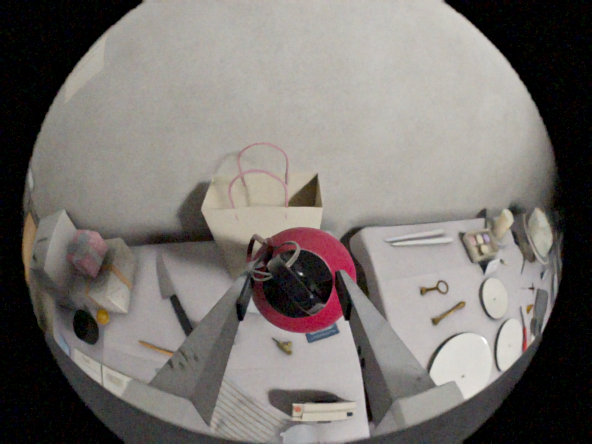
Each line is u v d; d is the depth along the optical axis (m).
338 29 0.321
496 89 0.353
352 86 0.428
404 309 0.556
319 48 0.358
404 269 0.635
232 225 0.452
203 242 0.705
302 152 0.557
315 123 0.498
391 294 0.587
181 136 0.478
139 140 0.458
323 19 0.303
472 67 0.328
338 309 0.141
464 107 0.441
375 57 0.370
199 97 0.414
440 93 0.422
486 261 0.630
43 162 0.343
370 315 0.077
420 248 0.680
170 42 0.292
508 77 0.272
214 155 0.534
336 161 0.585
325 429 0.368
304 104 0.459
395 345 0.059
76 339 0.422
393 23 0.292
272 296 0.111
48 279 0.349
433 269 0.629
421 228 0.733
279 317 0.140
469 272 0.610
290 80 0.413
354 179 0.635
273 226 0.455
